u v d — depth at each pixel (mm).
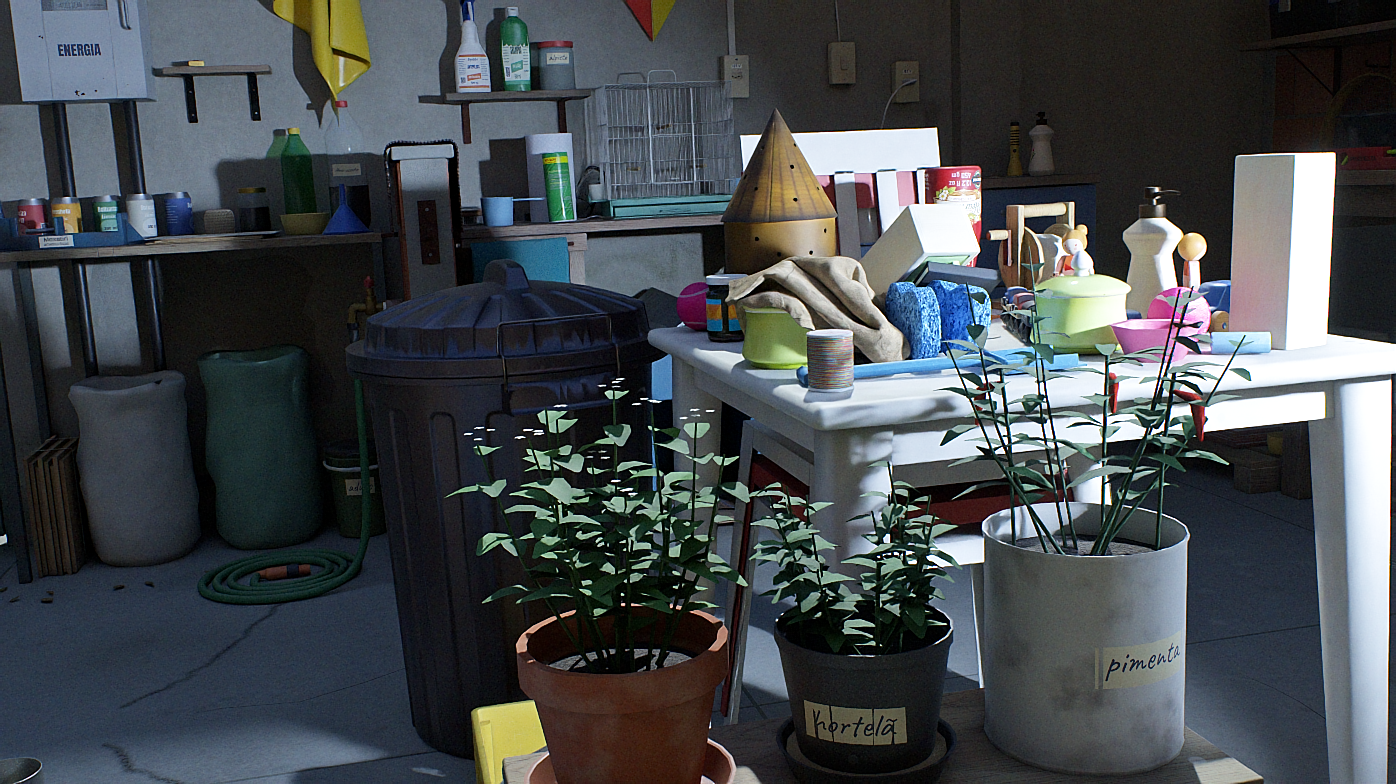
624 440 1048
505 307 1996
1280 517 3261
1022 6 3985
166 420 3264
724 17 3769
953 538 1709
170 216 3414
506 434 1971
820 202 1718
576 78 3697
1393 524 3159
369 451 3400
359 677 2477
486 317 1974
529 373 1925
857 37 3875
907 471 1660
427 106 3612
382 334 2024
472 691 2070
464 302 2039
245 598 2931
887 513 1076
